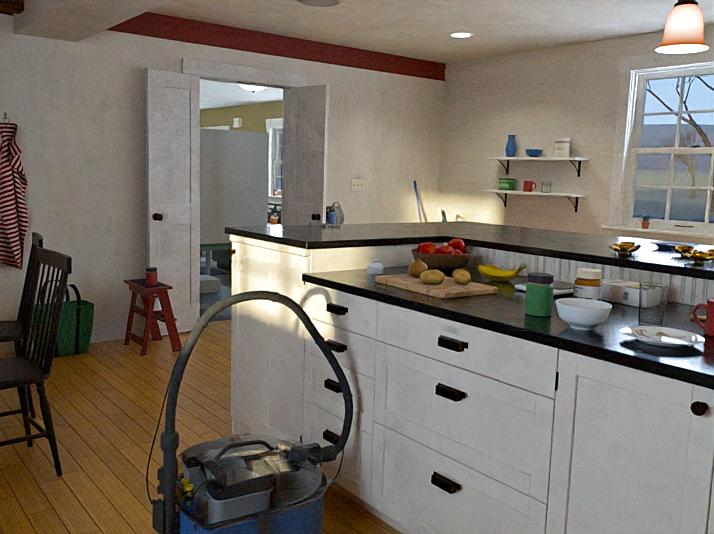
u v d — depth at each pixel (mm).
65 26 4241
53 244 4856
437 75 6873
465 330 2088
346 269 2897
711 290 2267
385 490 2462
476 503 2109
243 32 5525
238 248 3219
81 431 3403
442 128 7008
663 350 1689
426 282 2459
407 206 6864
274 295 2247
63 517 2576
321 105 5597
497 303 2241
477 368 2058
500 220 6474
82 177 4918
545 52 5968
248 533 2112
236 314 3273
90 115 4897
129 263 5206
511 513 2001
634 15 4675
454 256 2832
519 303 2254
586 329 1889
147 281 4829
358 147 6394
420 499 2314
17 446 3202
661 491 1629
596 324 1865
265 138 6586
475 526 2119
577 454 1809
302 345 2825
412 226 3709
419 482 2313
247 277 3188
